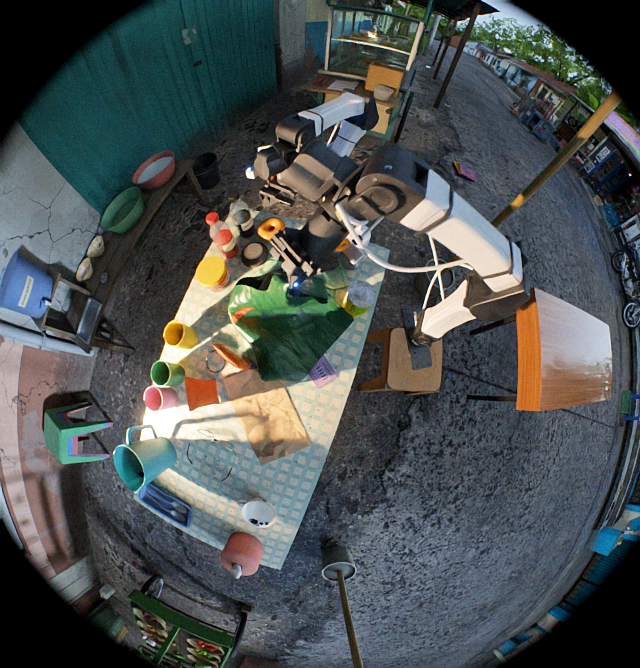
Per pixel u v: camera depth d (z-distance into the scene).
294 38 1.305
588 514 1.045
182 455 0.567
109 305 1.303
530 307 0.780
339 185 0.225
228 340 0.655
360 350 0.674
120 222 0.873
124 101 0.552
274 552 0.513
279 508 0.556
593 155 2.220
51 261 0.643
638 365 1.481
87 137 0.493
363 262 0.734
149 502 0.498
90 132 0.489
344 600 0.633
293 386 0.640
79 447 1.017
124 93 0.495
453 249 0.252
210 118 1.438
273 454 0.593
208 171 1.418
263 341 0.592
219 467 0.572
